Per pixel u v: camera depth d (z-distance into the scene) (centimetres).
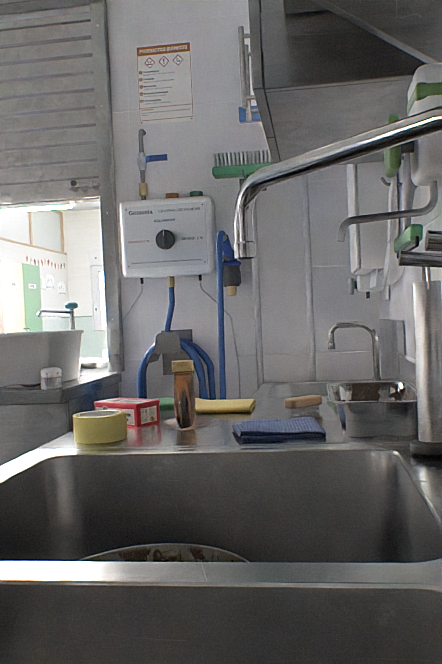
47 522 107.0
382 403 112.0
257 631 53.7
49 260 979.8
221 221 244.0
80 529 110.7
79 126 246.7
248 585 54.0
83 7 248.9
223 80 242.5
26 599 56.5
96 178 245.9
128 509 109.7
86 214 1042.4
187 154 245.0
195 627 54.4
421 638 51.9
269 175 72.6
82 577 56.8
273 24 109.1
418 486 81.1
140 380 235.5
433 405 96.5
